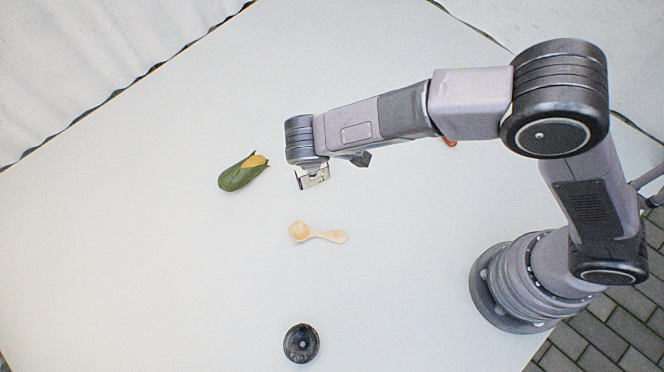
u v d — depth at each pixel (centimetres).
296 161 48.6
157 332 87.9
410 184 100.8
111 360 85.8
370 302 88.9
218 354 85.5
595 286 60.6
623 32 93.1
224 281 92.1
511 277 72.4
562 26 102.3
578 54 31.2
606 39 96.7
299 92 114.3
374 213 97.9
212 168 104.8
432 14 125.4
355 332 86.4
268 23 126.3
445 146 105.1
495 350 83.9
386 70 116.6
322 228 96.7
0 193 103.9
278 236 96.2
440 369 82.8
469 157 103.5
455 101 34.5
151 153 107.4
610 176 37.5
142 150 107.9
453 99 34.7
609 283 57.3
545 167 38.0
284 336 86.5
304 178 96.0
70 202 102.1
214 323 88.2
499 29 116.7
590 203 41.9
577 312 70.3
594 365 155.9
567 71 30.5
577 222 46.3
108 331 88.3
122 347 86.8
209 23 125.1
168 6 110.9
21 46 91.3
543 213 96.3
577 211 44.1
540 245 67.5
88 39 100.3
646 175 70.2
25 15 87.2
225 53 121.6
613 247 49.0
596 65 31.0
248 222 98.0
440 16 124.9
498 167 102.0
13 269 95.1
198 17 118.8
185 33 120.6
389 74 115.9
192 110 113.0
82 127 111.8
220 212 99.4
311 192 100.9
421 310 87.8
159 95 115.6
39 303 91.5
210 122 111.0
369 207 98.6
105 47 104.9
